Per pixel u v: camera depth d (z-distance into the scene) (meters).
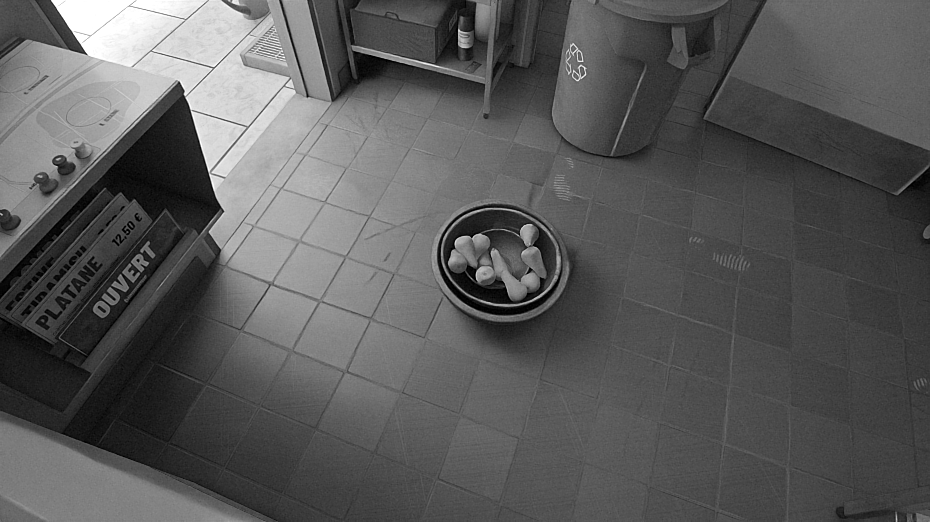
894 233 2.038
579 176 2.163
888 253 1.983
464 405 1.629
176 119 1.054
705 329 1.788
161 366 1.673
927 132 1.892
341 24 2.237
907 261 1.963
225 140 2.239
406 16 2.088
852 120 2.011
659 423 1.609
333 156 2.196
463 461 1.535
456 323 1.783
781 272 1.923
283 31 2.102
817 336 1.781
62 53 0.983
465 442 1.565
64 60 0.972
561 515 1.460
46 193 0.791
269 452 1.536
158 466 1.505
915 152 1.968
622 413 1.623
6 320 1.100
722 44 2.702
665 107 2.056
